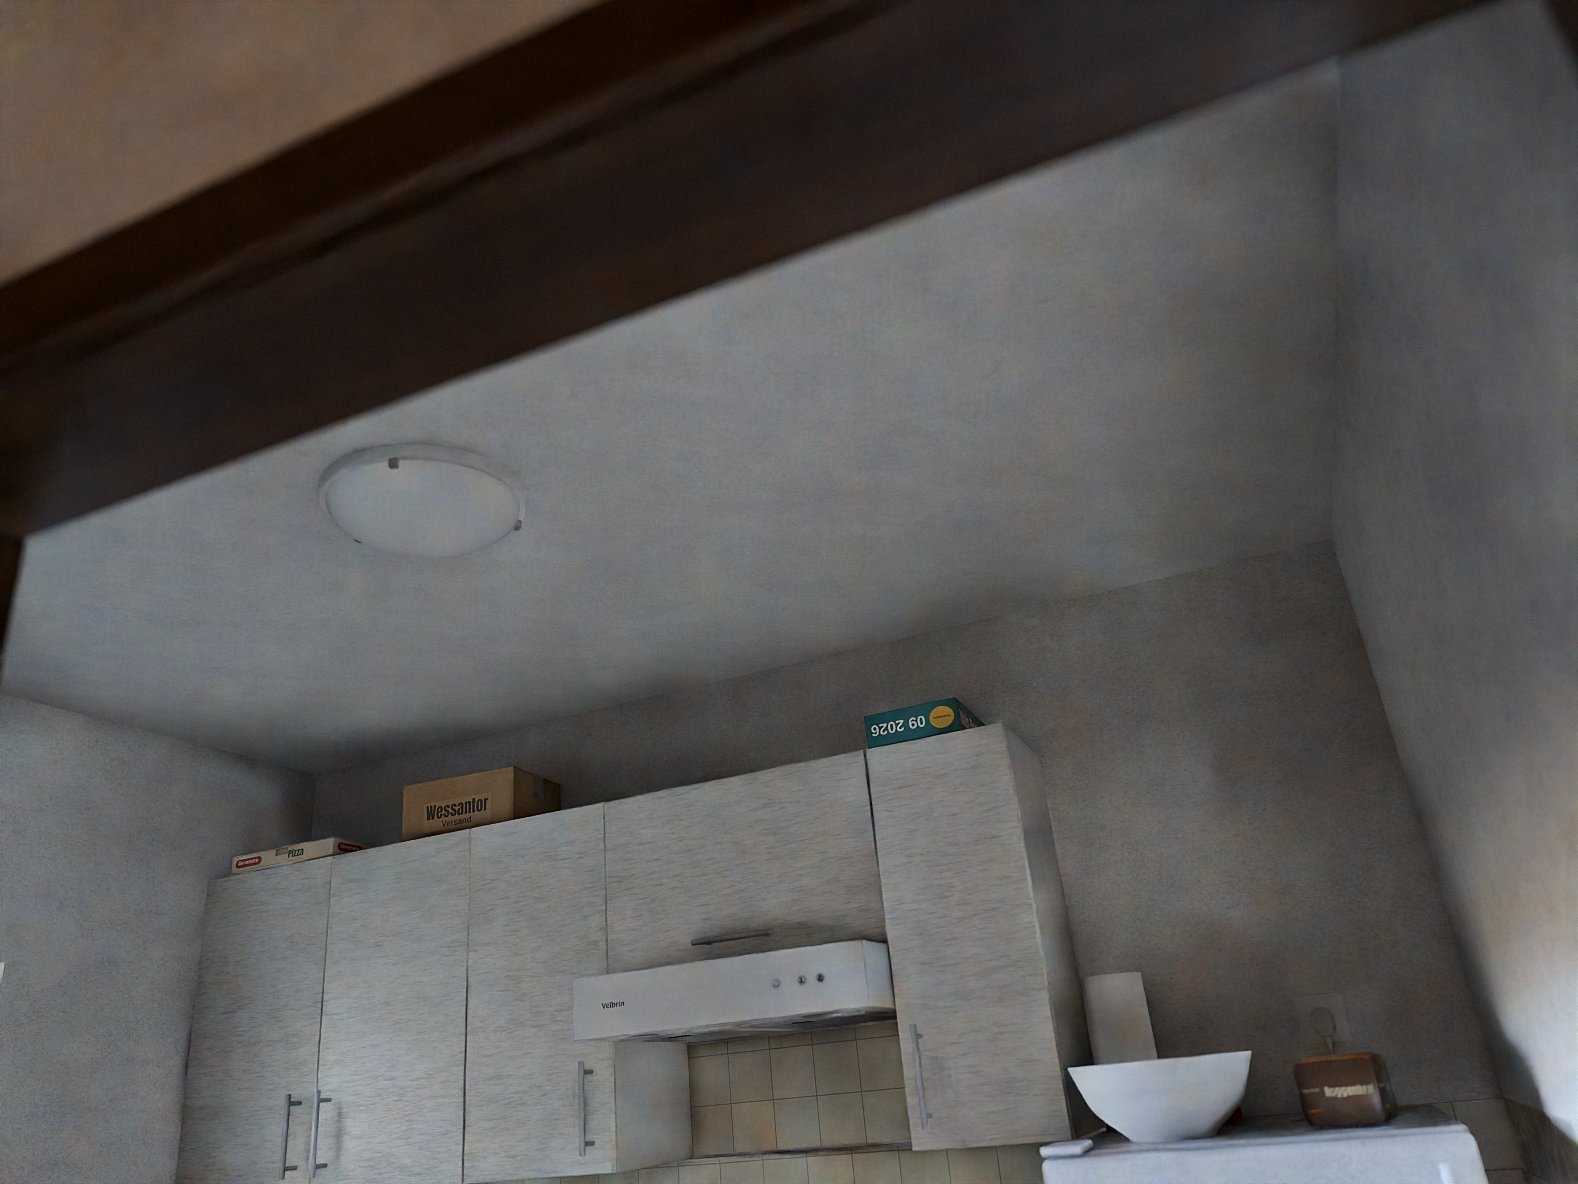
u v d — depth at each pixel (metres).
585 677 2.721
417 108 0.576
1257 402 1.824
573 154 0.547
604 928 2.358
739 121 0.538
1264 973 2.140
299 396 0.708
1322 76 1.216
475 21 0.606
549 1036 2.327
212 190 0.627
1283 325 1.634
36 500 0.792
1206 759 2.307
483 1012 2.407
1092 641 2.482
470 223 0.584
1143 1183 1.554
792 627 2.542
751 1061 2.470
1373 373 1.448
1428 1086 1.982
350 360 0.679
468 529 1.833
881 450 1.859
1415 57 0.927
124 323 0.637
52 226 0.716
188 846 2.825
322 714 2.798
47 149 0.753
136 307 0.626
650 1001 2.122
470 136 0.551
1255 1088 2.085
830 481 1.940
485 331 0.665
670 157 0.554
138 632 2.258
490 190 0.564
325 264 0.602
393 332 0.658
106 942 2.573
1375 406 1.492
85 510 0.818
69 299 0.650
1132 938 2.252
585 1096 2.252
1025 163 0.585
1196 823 2.275
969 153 0.569
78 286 0.651
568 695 2.829
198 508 1.837
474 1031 2.401
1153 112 0.555
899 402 1.731
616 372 1.596
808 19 0.494
